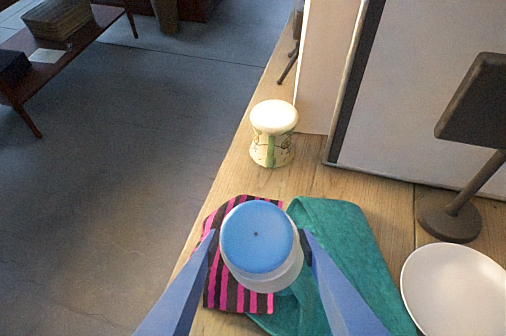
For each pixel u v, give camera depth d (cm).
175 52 225.3
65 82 206.1
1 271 129.1
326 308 12.9
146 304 120.2
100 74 210.8
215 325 45.4
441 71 43.1
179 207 146.3
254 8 263.6
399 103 48.6
